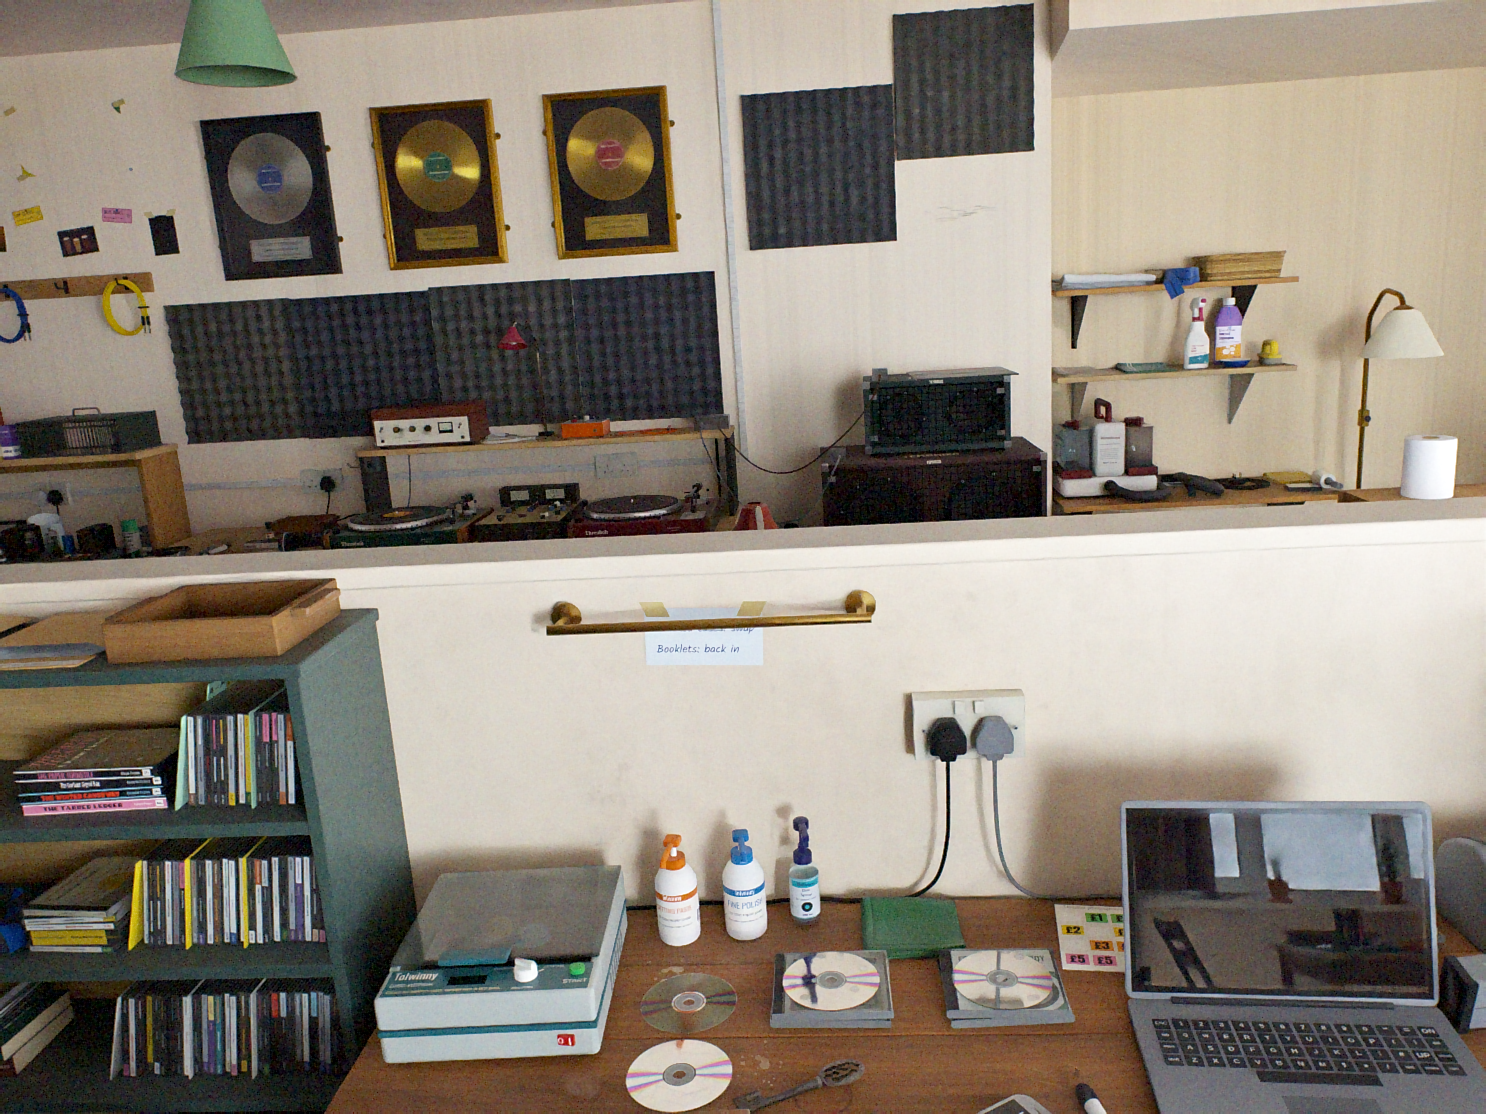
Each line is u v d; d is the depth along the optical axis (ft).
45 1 10.732
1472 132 13.047
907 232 12.594
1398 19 11.336
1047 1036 4.197
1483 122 13.016
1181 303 13.683
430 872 5.361
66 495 13.811
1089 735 4.998
